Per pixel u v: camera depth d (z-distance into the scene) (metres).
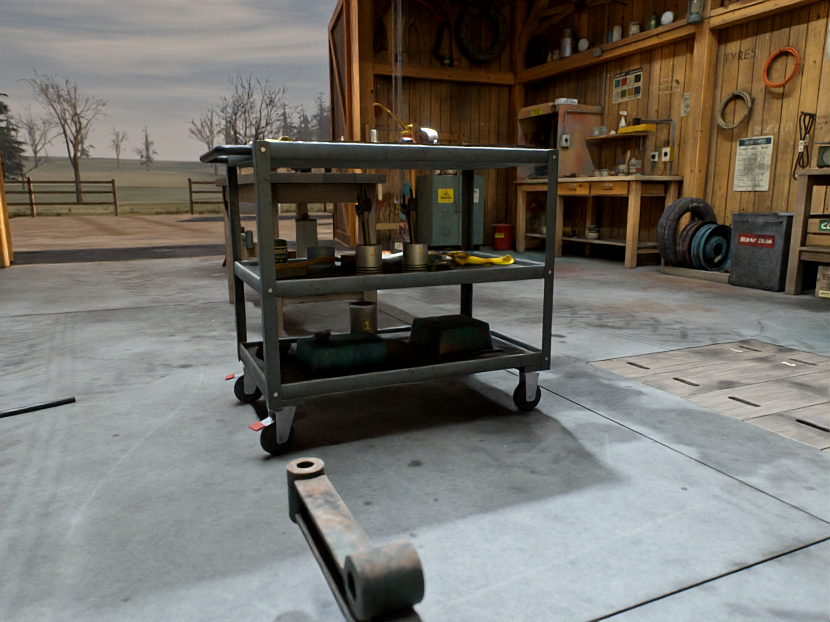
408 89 7.625
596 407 2.079
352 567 0.723
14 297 4.347
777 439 1.804
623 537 1.295
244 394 2.119
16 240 9.726
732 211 5.438
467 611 1.067
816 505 1.424
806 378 2.397
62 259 6.853
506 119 8.253
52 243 9.103
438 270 1.948
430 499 1.458
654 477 1.567
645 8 6.143
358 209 1.865
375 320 2.021
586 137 6.739
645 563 1.204
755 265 4.575
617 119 6.625
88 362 2.658
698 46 5.450
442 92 7.814
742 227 4.635
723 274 4.911
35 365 2.614
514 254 7.262
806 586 1.132
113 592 1.122
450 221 7.491
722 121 5.397
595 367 2.555
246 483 1.542
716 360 2.658
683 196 5.736
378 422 1.950
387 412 2.038
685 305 3.948
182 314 3.711
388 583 0.712
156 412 2.046
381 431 1.876
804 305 3.933
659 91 6.069
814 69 4.690
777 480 1.548
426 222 7.555
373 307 2.003
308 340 1.850
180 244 8.839
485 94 8.065
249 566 1.198
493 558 1.222
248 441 1.804
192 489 1.512
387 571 0.717
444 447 1.756
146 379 2.411
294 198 2.814
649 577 1.160
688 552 1.240
